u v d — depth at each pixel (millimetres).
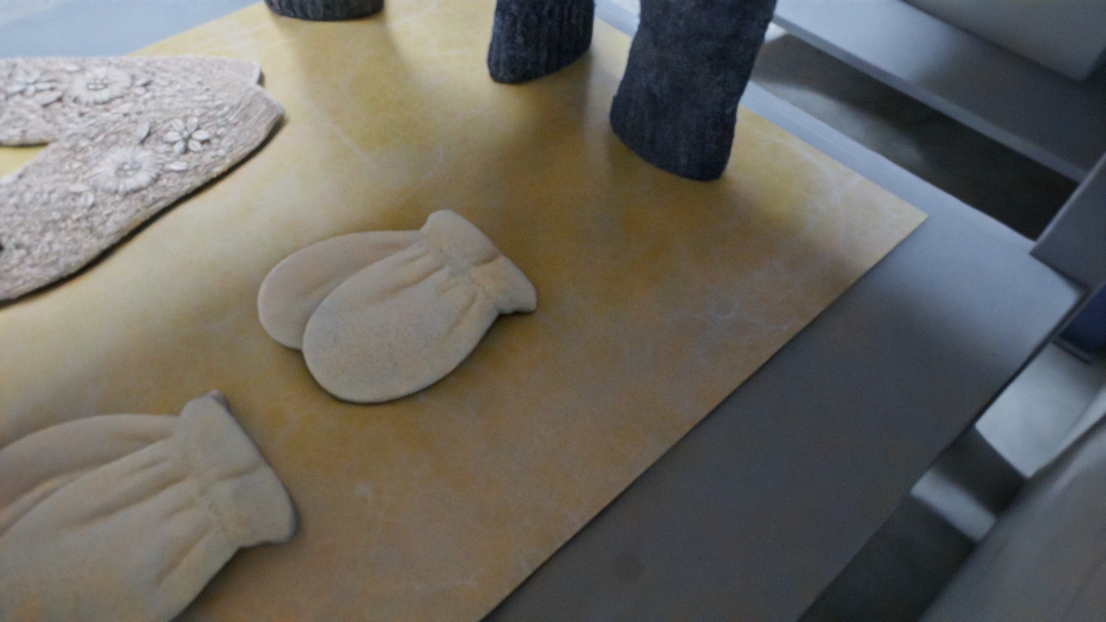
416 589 339
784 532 361
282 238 461
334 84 551
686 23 412
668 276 450
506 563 346
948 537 571
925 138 841
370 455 377
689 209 483
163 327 421
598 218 477
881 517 367
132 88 529
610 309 434
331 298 415
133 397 394
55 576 324
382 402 395
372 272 426
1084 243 443
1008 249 472
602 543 356
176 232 462
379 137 518
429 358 400
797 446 388
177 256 451
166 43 575
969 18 743
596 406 396
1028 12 705
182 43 575
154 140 492
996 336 432
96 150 487
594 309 434
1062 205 782
